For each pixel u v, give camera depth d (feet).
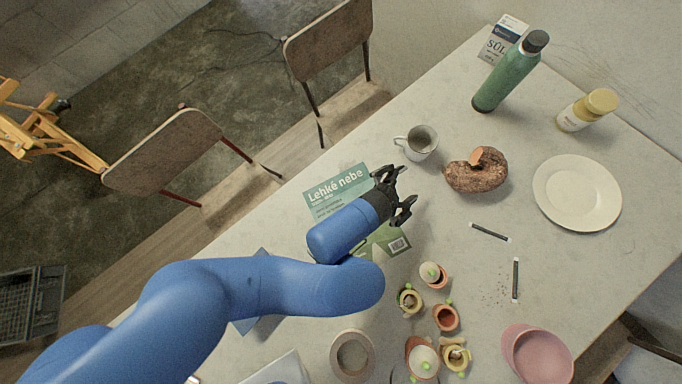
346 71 5.500
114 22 5.614
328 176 2.343
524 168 2.171
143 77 6.075
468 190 1.994
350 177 2.300
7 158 5.859
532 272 1.954
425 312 1.959
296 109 5.379
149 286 0.807
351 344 1.955
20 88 5.444
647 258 1.897
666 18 1.644
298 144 5.149
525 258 1.985
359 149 2.381
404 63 4.285
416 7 3.278
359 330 1.960
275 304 1.069
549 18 2.169
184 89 5.844
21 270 4.523
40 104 5.877
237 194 3.415
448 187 2.197
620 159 2.107
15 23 4.713
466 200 2.152
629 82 2.012
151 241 4.928
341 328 1.992
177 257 4.786
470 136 2.299
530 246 2.004
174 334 0.681
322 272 1.111
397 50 4.207
